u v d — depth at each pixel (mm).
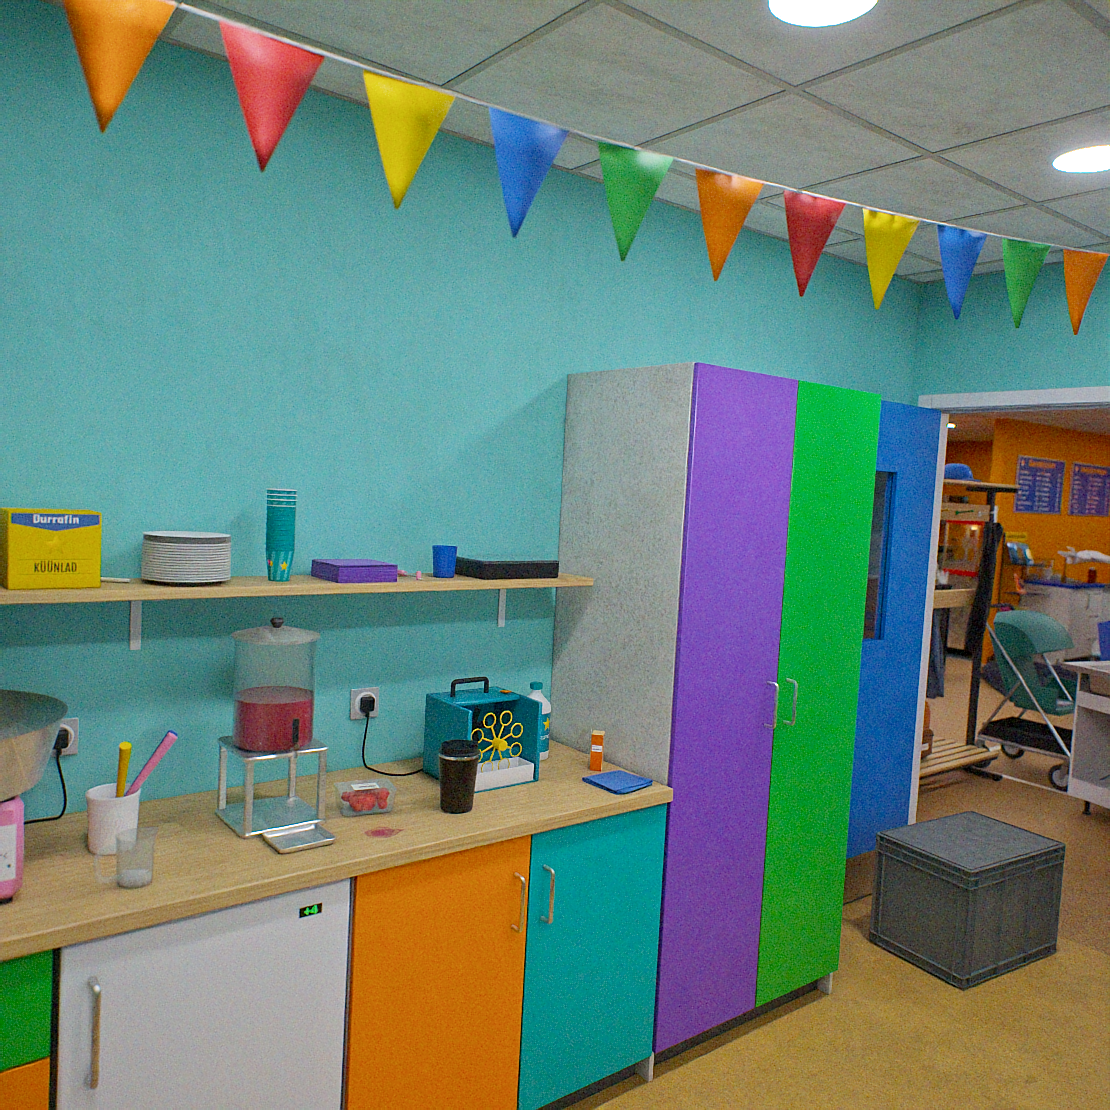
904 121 2374
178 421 2232
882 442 3758
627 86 2250
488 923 2232
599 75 2198
